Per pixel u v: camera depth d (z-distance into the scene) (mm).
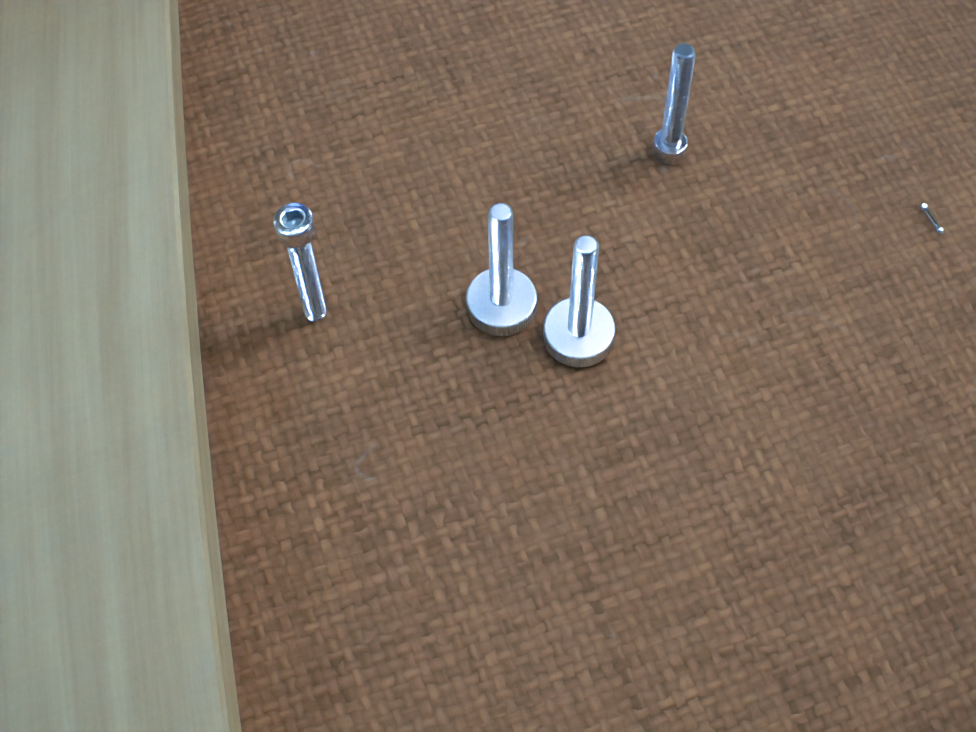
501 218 413
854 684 401
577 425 444
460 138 499
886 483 433
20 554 396
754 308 464
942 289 468
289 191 489
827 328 460
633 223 481
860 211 483
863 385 450
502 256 430
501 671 405
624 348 457
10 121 476
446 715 399
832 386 450
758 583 417
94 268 445
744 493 432
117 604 389
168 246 448
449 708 400
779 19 528
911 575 417
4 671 379
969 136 500
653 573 419
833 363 454
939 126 502
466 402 448
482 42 522
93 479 408
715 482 434
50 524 401
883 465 436
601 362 455
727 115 504
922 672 402
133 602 389
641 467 437
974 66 517
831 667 404
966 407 445
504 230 417
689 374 452
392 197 487
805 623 411
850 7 532
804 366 453
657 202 485
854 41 523
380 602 416
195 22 529
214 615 389
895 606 413
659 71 514
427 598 416
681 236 478
